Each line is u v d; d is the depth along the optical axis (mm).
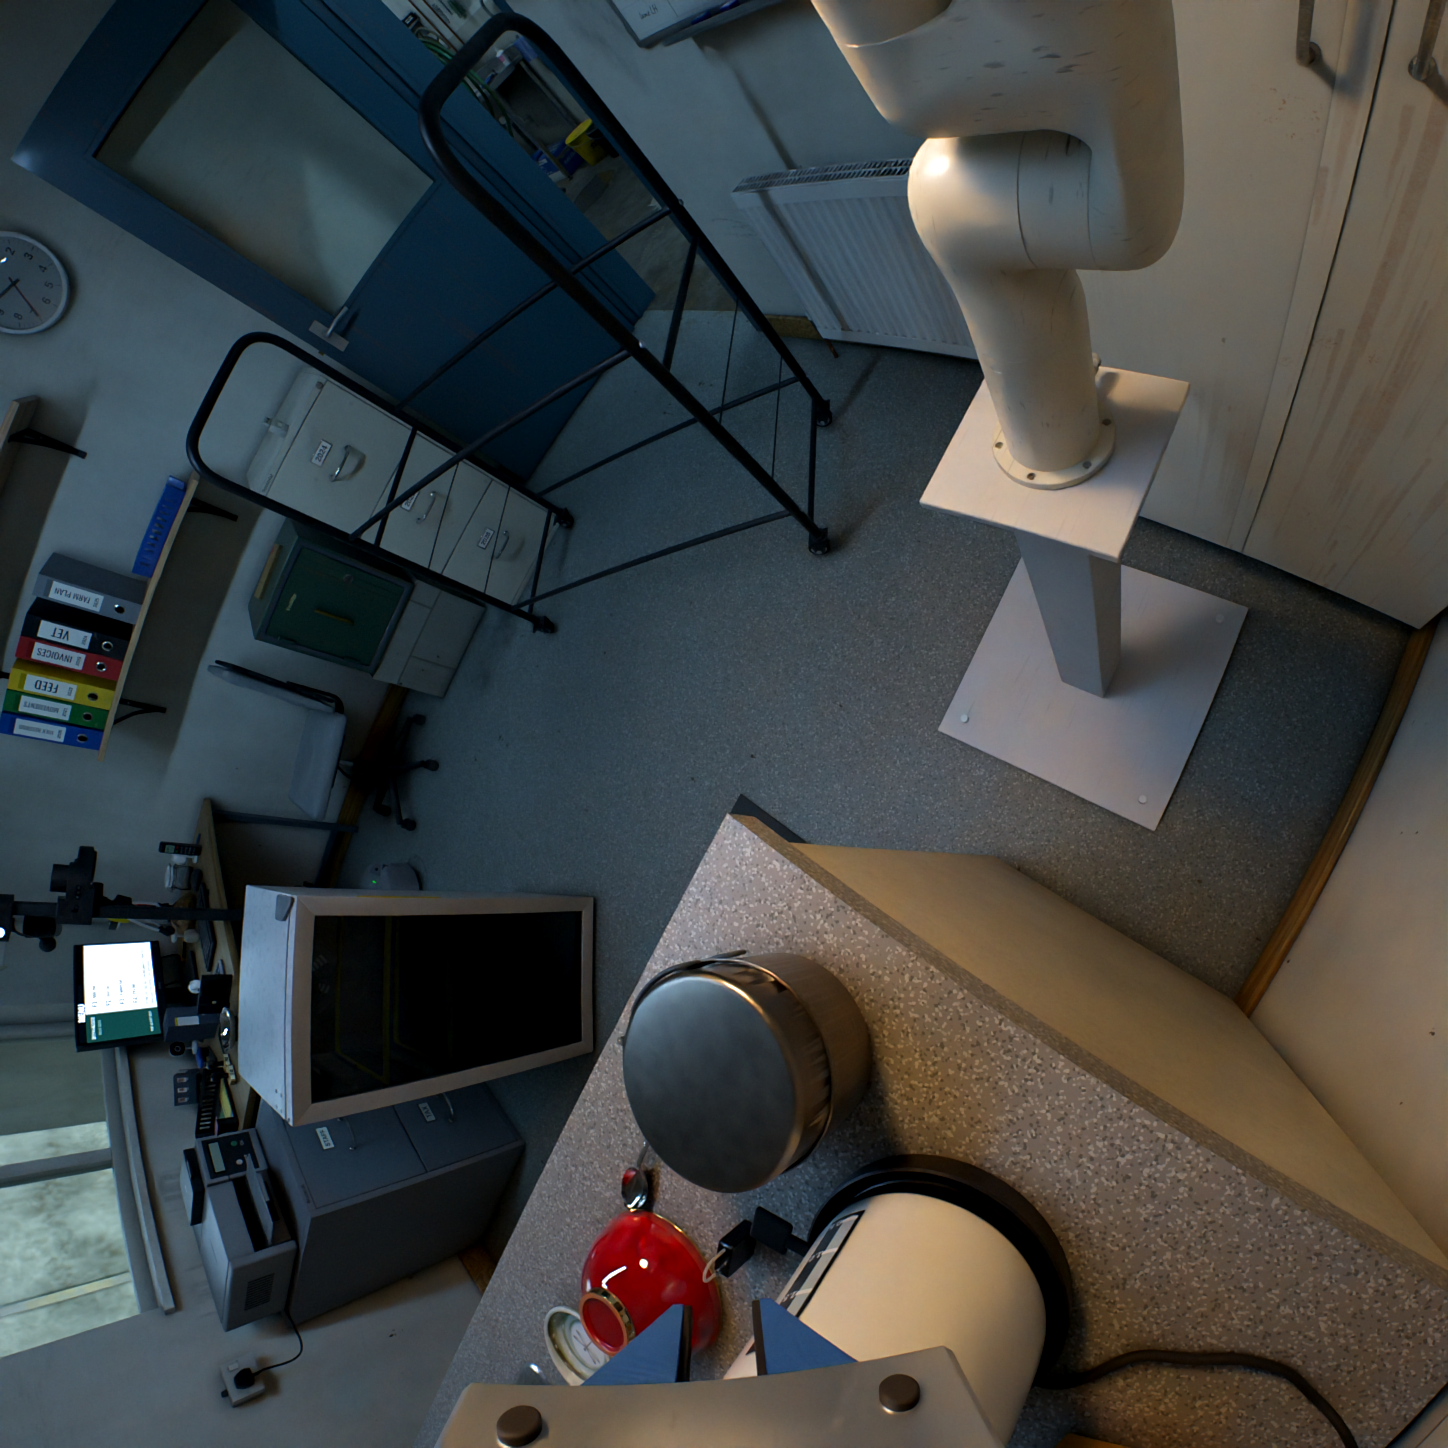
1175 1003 671
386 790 2284
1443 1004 427
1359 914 711
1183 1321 255
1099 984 565
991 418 579
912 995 369
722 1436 53
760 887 432
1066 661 1097
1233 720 1110
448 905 1243
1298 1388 215
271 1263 941
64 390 1010
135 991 1373
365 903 1056
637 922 1609
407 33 1124
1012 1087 331
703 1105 302
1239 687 1117
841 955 395
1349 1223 249
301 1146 1137
